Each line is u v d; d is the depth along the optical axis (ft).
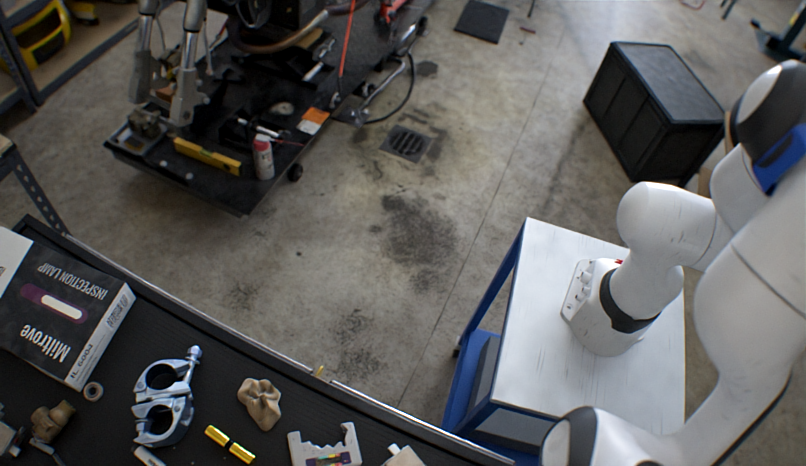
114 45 8.123
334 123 7.574
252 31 6.194
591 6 11.110
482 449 2.627
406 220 6.703
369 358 5.545
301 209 6.580
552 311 3.230
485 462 2.353
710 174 7.311
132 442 2.179
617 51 7.557
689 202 2.188
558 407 2.854
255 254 6.101
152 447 2.172
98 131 6.910
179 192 6.474
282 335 5.555
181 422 2.169
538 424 4.288
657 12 11.630
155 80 5.057
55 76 7.186
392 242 6.474
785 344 1.130
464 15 9.788
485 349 4.758
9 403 2.152
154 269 5.777
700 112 6.877
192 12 4.257
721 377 1.456
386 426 2.429
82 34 7.886
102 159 6.619
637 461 1.324
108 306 2.367
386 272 6.210
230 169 5.781
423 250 6.467
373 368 5.483
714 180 1.941
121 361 2.400
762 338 1.143
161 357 2.451
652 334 3.221
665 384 3.015
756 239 1.179
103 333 2.368
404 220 6.699
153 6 4.504
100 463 2.090
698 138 7.115
